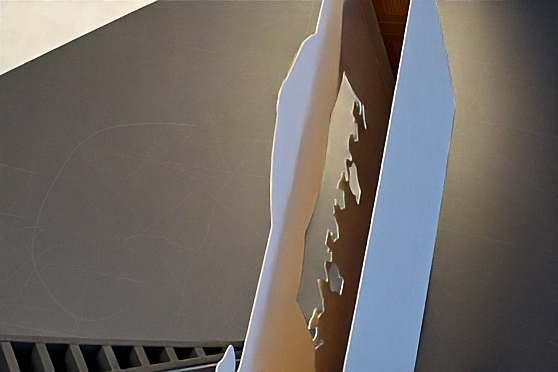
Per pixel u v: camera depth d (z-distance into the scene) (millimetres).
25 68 582
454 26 589
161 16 600
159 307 498
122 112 562
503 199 525
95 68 580
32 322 495
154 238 519
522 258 506
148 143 550
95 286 505
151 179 538
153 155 546
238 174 538
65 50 588
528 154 540
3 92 573
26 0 610
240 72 575
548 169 534
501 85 565
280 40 587
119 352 305
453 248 510
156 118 559
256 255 512
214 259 511
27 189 537
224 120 557
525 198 525
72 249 517
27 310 499
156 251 515
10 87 575
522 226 516
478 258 507
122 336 490
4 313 498
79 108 565
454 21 591
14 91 573
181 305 498
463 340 483
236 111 560
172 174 539
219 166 541
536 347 480
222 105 563
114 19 599
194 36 590
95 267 511
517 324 487
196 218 524
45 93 571
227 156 544
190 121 557
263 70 575
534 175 532
